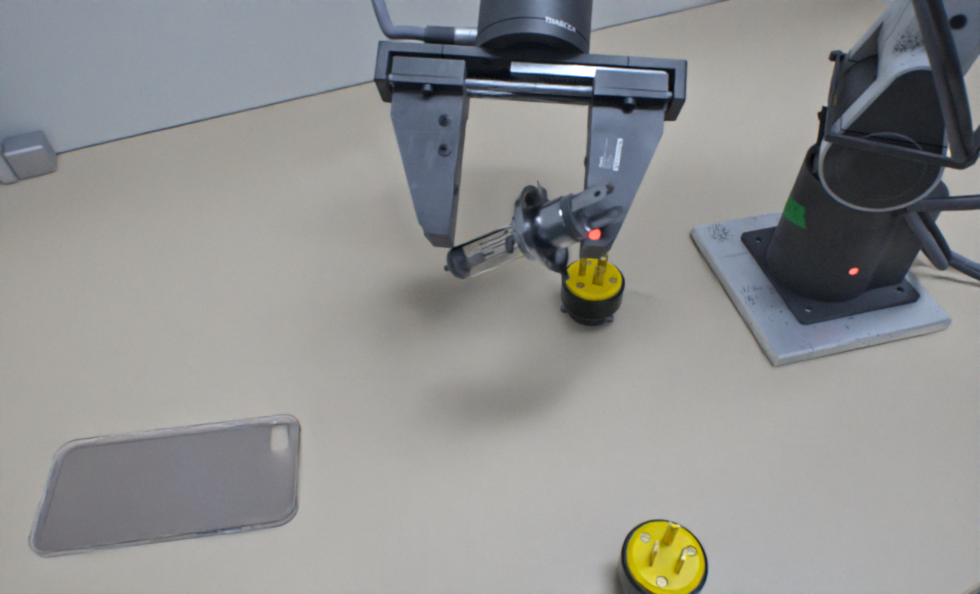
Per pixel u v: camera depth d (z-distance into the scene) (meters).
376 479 0.417
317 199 0.586
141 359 0.476
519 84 0.351
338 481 0.416
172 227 0.564
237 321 0.498
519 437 0.435
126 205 0.582
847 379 0.463
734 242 0.533
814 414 0.445
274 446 0.432
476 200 0.584
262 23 0.626
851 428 0.438
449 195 0.336
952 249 0.543
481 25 0.351
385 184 0.599
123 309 0.506
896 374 0.465
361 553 0.387
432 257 0.540
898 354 0.476
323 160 0.621
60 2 0.553
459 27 0.360
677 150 0.629
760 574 0.379
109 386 0.462
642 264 0.534
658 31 0.772
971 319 0.497
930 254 0.442
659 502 0.406
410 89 0.347
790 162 0.616
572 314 0.494
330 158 0.623
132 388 0.461
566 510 0.403
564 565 0.382
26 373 0.469
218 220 0.569
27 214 0.575
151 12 0.584
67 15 0.561
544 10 0.335
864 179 0.402
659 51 0.744
